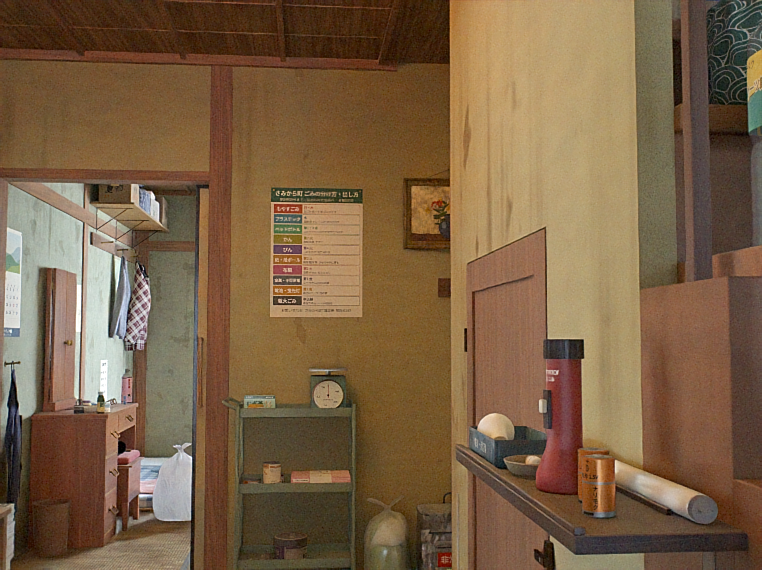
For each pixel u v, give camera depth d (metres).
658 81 1.115
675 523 0.858
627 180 1.138
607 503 0.884
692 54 0.988
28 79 3.912
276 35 3.705
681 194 1.108
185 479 5.272
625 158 1.146
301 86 4.027
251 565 3.566
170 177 3.937
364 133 4.040
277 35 3.705
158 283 7.540
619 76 1.170
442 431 3.983
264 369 3.926
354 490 3.607
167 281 7.548
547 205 1.514
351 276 3.988
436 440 3.978
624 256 1.147
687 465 0.953
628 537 0.809
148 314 7.514
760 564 0.800
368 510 3.928
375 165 4.035
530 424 1.637
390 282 4.006
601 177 1.238
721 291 0.878
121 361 6.930
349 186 4.017
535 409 1.572
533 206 1.608
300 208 3.988
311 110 4.024
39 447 4.607
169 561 4.308
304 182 3.999
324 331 3.962
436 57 4.005
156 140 3.948
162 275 7.548
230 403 3.901
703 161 0.981
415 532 3.941
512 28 1.782
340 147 4.025
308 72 4.034
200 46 3.857
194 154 3.960
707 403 0.907
